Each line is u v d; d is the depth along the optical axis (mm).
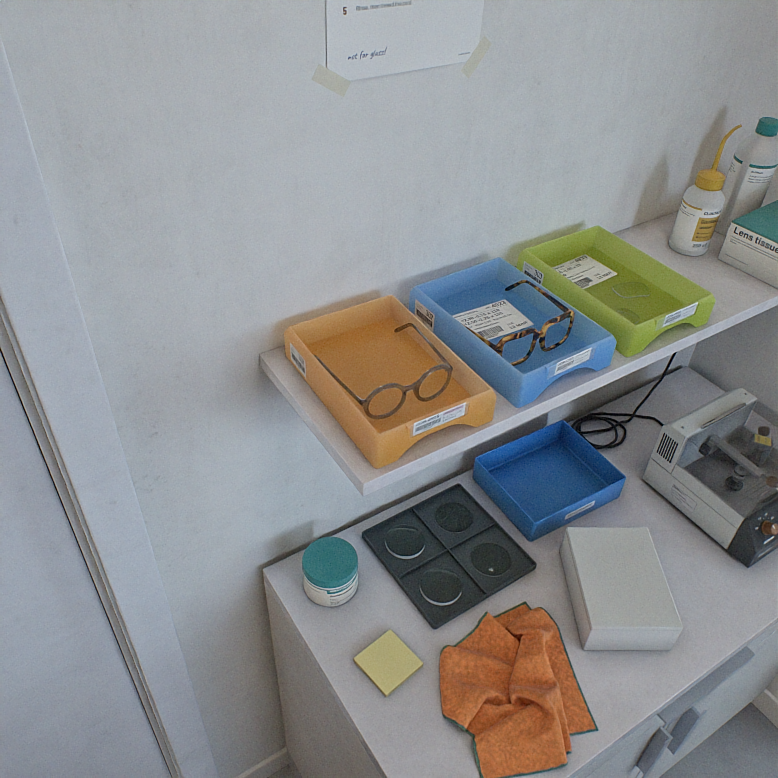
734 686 1492
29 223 696
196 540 1123
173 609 1190
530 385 892
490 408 871
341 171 880
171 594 1165
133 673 1304
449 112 918
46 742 1308
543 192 1101
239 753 1613
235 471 1082
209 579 1197
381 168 910
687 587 1235
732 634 1170
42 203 692
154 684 1247
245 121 777
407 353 972
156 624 1156
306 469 1170
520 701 1068
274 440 1090
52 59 646
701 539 1313
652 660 1132
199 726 1411
